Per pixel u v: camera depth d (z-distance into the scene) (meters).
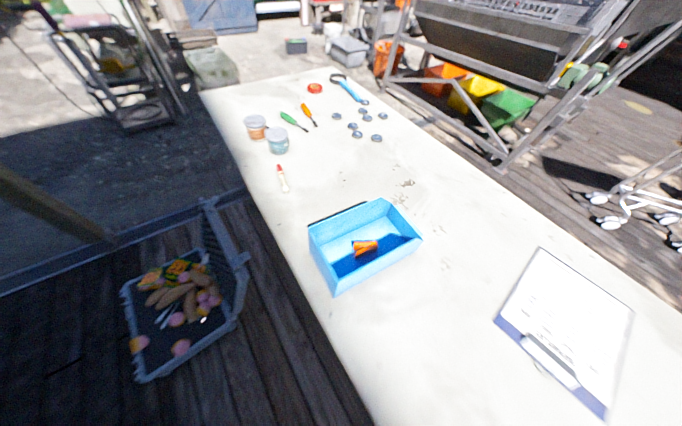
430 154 0.876
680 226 1.853
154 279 1.129
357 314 0.503
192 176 1.857
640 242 1.726
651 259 1.637
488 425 0.403
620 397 0.440
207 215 1.018
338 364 1.134
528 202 1.917
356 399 1.055
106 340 1.135
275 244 1.523
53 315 1.188
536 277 0.580
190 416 0.986
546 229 0.685
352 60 3.321
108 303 1.239
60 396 0.999
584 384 0.445
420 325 0.497
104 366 1.072
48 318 1.178
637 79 3.890
